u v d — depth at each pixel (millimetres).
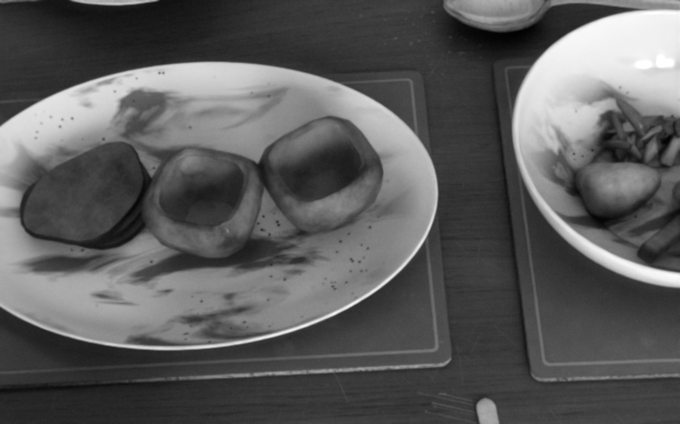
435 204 762
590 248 688
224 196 786
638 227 770
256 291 754
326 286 748
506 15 889
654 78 806
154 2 915
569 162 787
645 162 782
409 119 835
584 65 794
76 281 763
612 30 787
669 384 724
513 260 776
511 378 730
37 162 812
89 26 905
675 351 729
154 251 777
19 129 814
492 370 734
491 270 773
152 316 744
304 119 823
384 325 747
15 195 798
